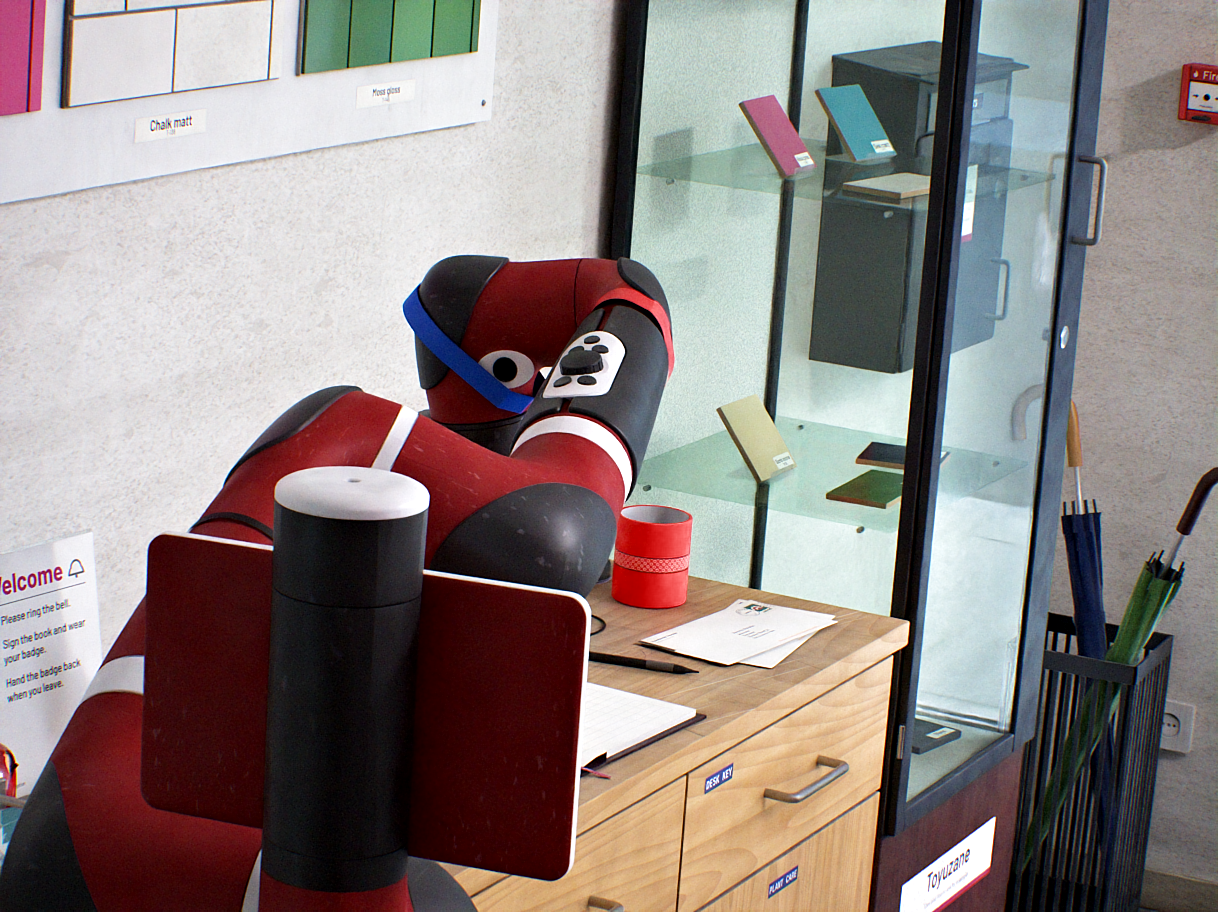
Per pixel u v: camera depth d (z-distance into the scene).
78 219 2.750
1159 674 4.908
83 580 2.714
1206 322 4.952
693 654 3.216
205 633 1.741
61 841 1.820
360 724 1.673
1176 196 4.938
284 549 1.664
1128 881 4.966
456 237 3.347
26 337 2.713
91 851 1.810
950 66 3.403
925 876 3.761
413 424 2.134
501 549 2.108
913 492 3.512
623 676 3.141
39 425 2.752
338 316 3.164
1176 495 5.026
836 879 3.366
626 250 3.632
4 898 1.835
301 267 3.088
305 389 3.133
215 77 2.853
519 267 2.511
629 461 2.265
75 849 1.813
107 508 2.866
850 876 3.402
